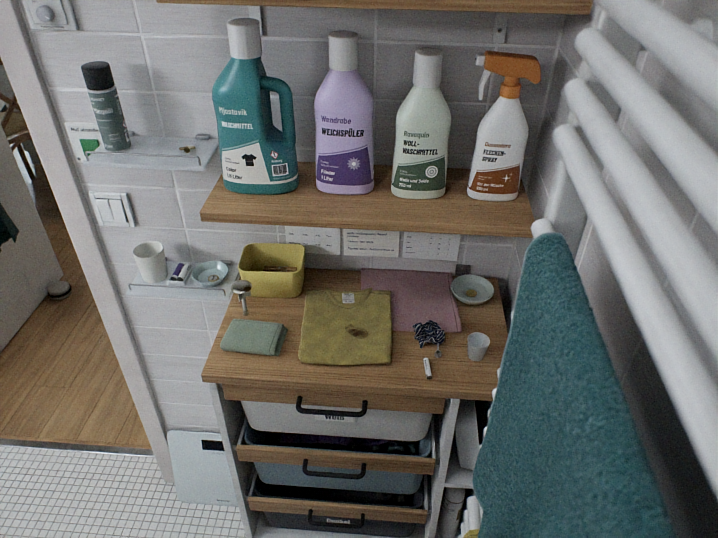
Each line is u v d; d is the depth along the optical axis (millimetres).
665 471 492
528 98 962
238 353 1022
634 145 593
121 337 1398
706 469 246
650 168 553
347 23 909
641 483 332
